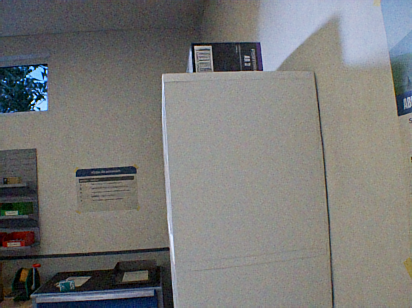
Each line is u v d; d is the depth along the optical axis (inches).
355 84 21.79
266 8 38.36
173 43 94.83
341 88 23.64
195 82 26.15
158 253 89.22
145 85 92.81
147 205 90.03
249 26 46.02
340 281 24.96
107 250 87.70
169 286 88.76
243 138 26.21
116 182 89.48
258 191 25.98
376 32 18.99
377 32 18.89
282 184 26.26
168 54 94.37
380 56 18.86
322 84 26.49
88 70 91.29
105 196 88.81
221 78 26.43
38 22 83.66
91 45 91.99
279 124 26.66
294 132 26.76
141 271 82.26
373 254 20.62
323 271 26.04
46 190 87.14
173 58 94.43
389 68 18.15
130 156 90.64
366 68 20.38
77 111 89.97
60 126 89.07
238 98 26.45
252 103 26.55
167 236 89.92
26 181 85.81
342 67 23.25
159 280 74.39
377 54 19.12
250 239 25.58
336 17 23.35
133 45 93.41
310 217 26.30
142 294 67.65
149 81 93.04
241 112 26.38
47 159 87.89
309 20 27.72
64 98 89.84
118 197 89.19
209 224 25.32
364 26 20.12
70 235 86.87
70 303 66.95
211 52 29.01
